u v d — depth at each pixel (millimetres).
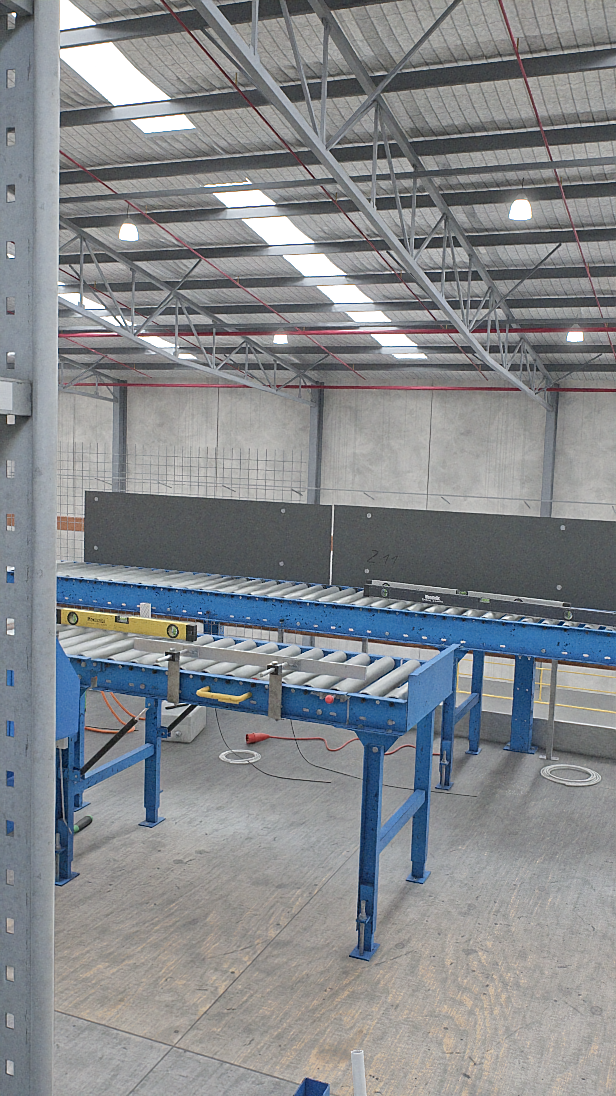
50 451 890
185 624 3370
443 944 2862
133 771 4261
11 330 898
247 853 3450
